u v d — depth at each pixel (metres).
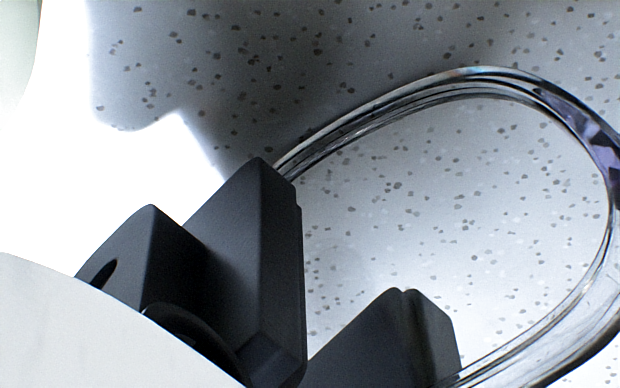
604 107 0.178
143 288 0.137
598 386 0.214
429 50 0.170
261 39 0.168
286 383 0.132
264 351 0.129
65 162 0.179
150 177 0.181
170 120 0.175
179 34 0.167
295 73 0.171
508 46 0.170
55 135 0.176
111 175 0.181
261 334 0.128
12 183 0.181
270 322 0.131
